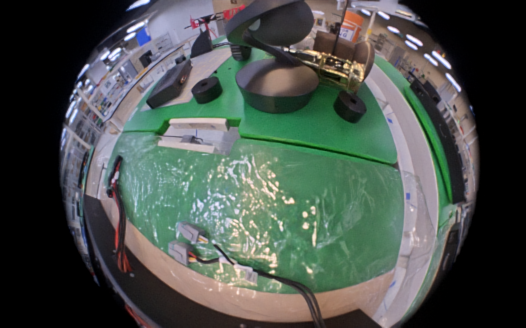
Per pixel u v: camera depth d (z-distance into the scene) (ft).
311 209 0.493
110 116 1.300
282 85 0.561
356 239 0.423
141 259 0.311
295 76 0.599
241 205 0.502
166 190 0.516
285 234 0.456
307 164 0.569
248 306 0.294
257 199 0.512
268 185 0.534
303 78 0.593
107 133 4.943
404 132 1.184
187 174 0.552
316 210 0.490
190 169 0.562
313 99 0.744
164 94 0.695
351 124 0.670
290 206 0.500
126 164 0.576
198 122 0.686
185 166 0.568
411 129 1.004
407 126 1.093
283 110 0.647
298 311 0.273
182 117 0.711
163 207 0.480
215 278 0.363
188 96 0.789
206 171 0.558
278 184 0.536
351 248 0.408
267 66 0.647
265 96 0.539
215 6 4.930
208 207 0.495
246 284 0.360
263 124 0.656
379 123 0.695
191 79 0.914
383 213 0.456
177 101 0.779
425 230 0.454
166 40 7.476
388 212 0.454
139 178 0.536
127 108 2.021
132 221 0.416
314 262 0.400
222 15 7.248
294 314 0.265
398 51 5.523
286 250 0.429
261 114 0.684
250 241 0.445
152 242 0.391
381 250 0.372
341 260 0.390
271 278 0.357
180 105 0.764
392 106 1.410
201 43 1.101
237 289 0.339
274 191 0.525
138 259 0.299
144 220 0.436
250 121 0.665
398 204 0.462
